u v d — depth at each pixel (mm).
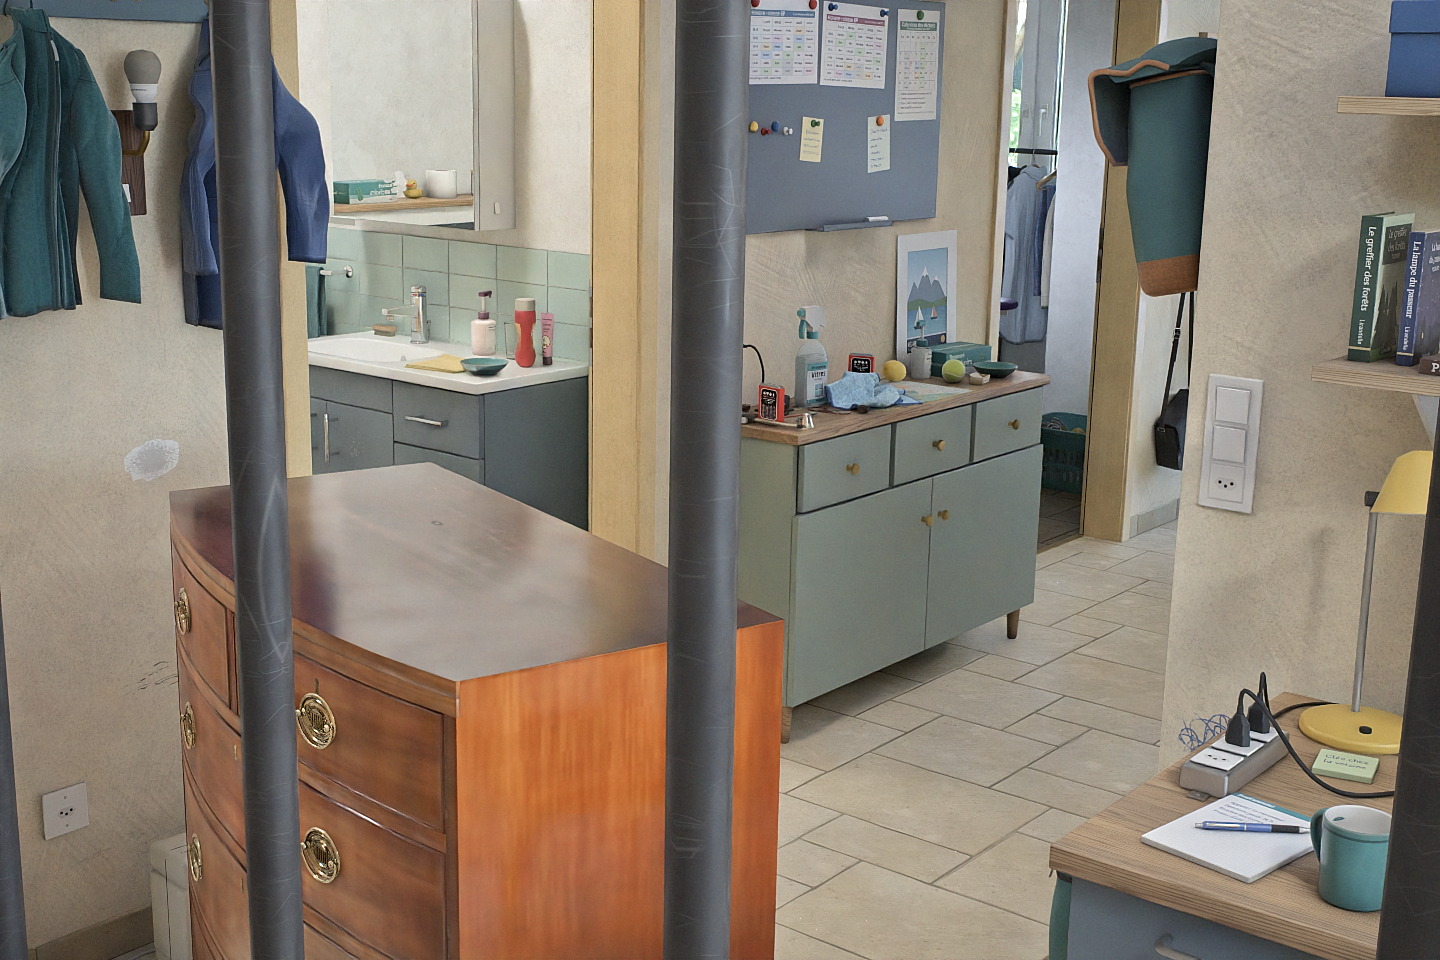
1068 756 4361
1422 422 2488
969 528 4880
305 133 3129
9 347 2935
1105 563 6117
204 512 2529
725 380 336
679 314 335
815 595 4338
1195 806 2225
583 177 4711
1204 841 2102
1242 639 2714
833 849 3811
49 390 3004
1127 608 5598
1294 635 2660
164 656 3271
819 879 3664
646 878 2049
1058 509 6874
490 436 4553
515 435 4624
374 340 5165
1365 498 2466
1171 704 2807
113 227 2922
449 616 2073
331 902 2086
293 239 3200
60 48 2804
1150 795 2257
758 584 4338
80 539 3096
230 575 2221
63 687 3116
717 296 331
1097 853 2084
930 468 4669
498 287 4973
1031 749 4401
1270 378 2617
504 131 4812
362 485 2713
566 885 1987
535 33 4735
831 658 4439
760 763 2112
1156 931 2059
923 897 3594
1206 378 2680
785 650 4318
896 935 3432
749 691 2080
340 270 5342
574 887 1994
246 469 432
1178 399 6515
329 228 5398
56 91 2773
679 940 362
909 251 5012
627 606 2126
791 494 4226
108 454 3112
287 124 3126
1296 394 2596
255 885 458
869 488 4453
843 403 4547
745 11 323
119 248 2940
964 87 5110
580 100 4672
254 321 424
